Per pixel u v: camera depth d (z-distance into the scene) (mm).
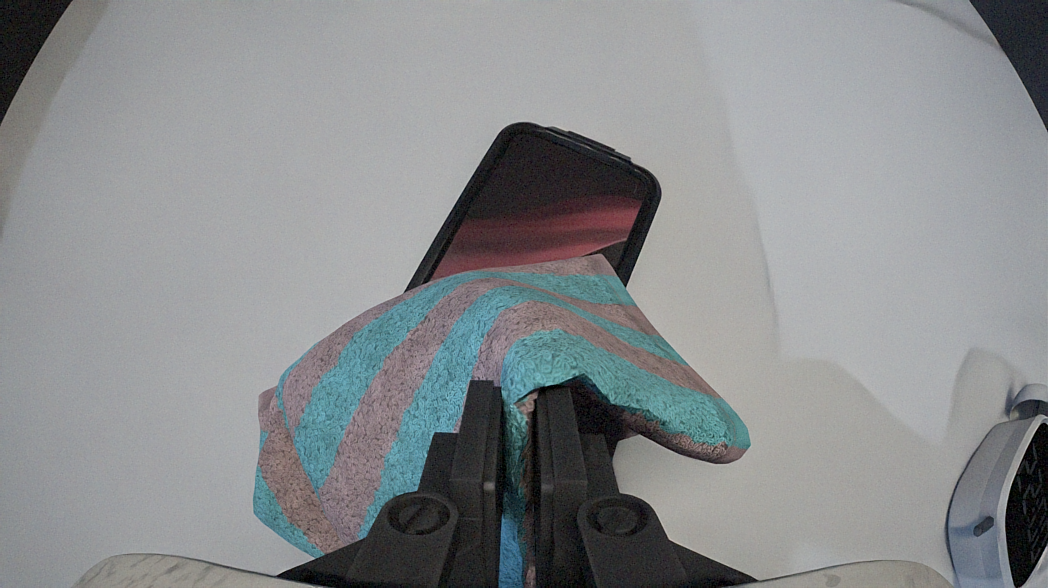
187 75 306
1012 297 253
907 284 255
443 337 157
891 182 281
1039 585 163
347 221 262
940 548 196
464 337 145
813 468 219
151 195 270
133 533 199
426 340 163
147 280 250
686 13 326
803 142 287
